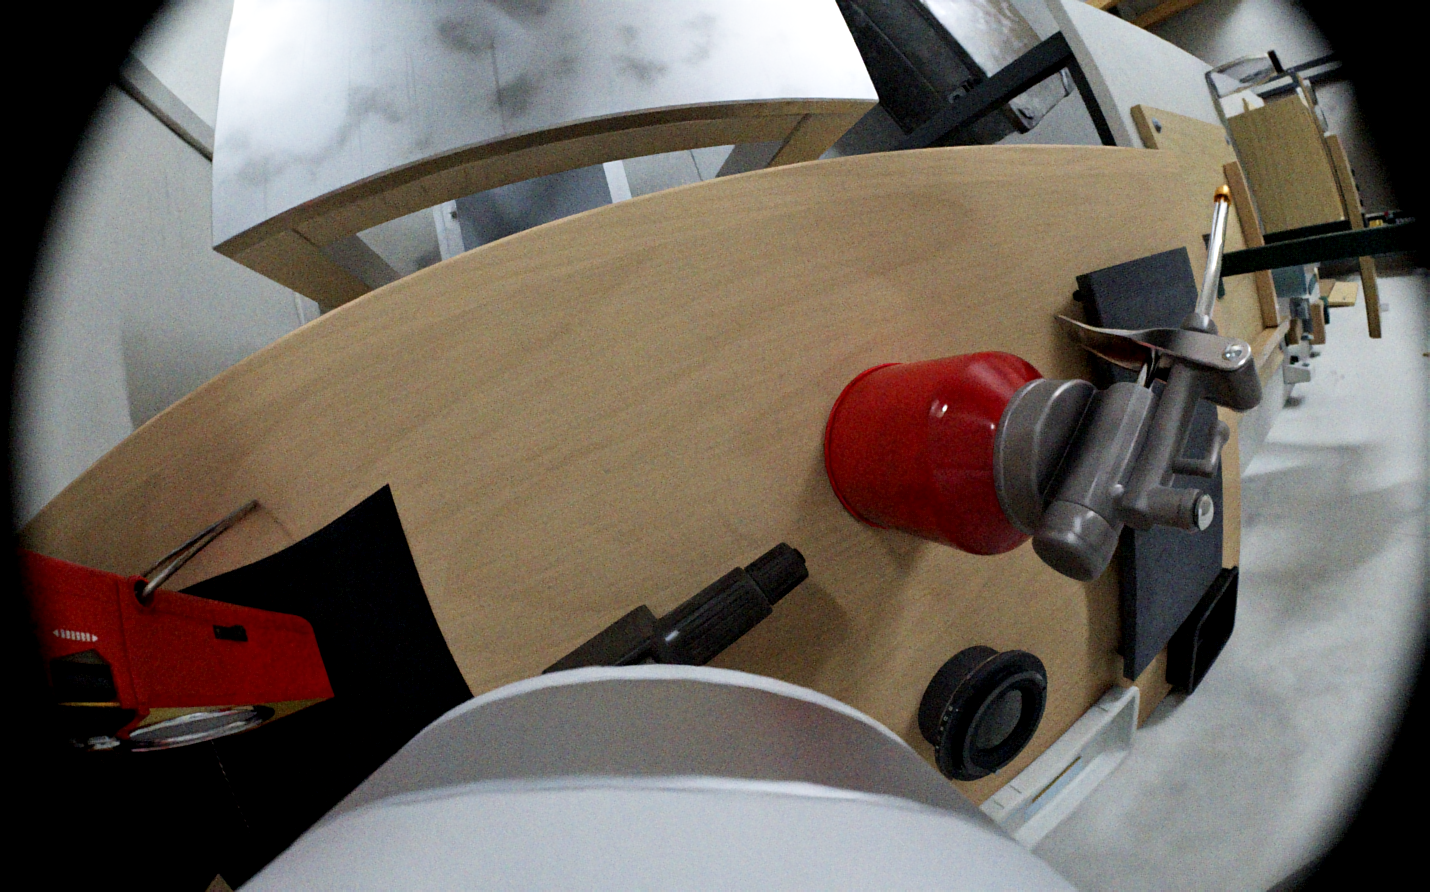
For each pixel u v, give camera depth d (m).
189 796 0.094
